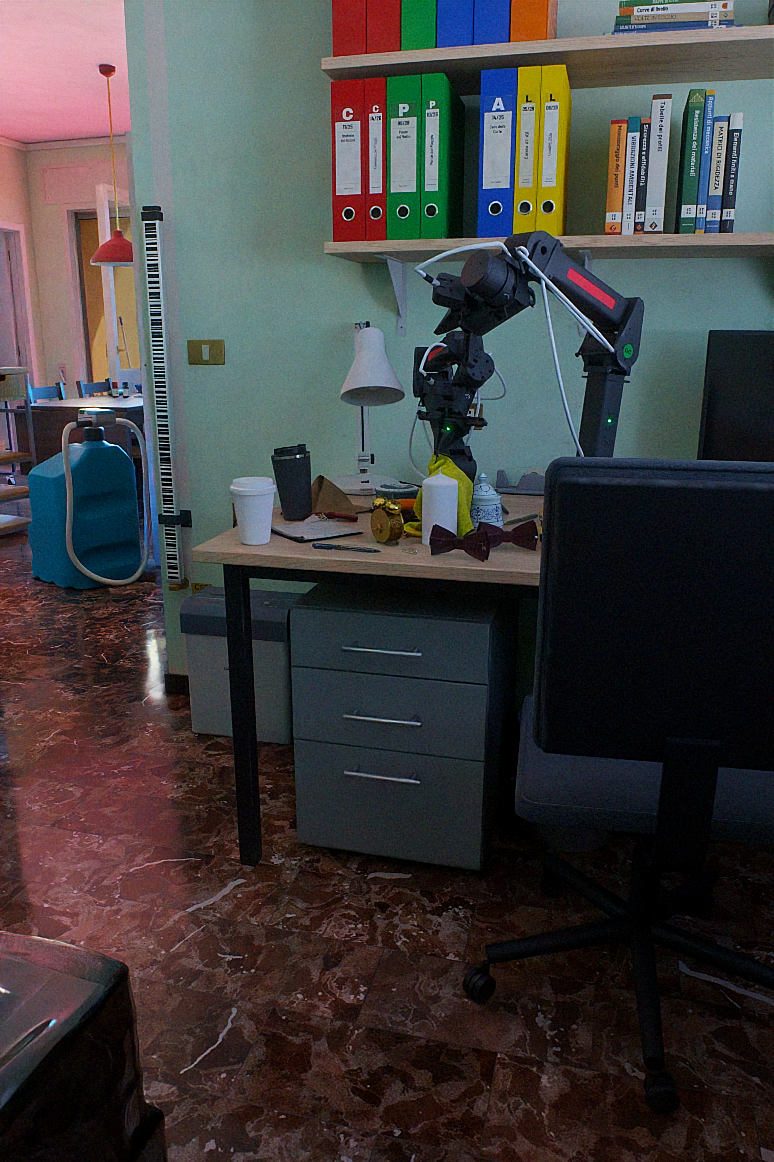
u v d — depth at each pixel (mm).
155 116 2334
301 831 1907
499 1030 1439
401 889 1818
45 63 5105
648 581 1077
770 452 1979
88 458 3858
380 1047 1405
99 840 1992
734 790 1290
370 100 1907
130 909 1749
